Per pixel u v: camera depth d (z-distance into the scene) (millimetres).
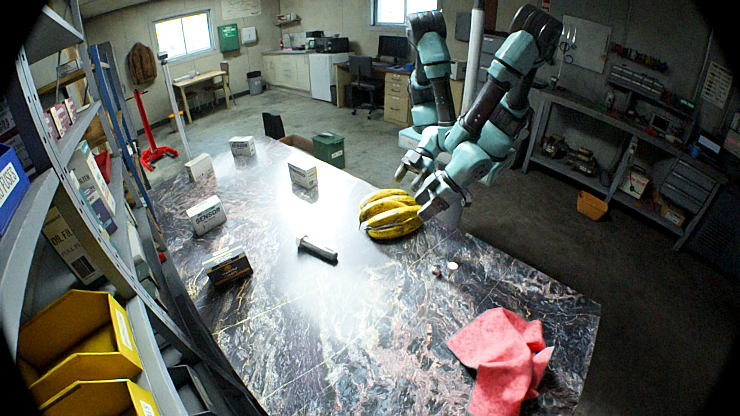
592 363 1050
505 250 1766
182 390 592
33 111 202
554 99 2012
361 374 480
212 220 797
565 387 414
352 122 3635
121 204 738
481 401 419
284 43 5319
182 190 993
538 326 508
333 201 926
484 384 434
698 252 1463
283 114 4027
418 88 1089
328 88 4227
